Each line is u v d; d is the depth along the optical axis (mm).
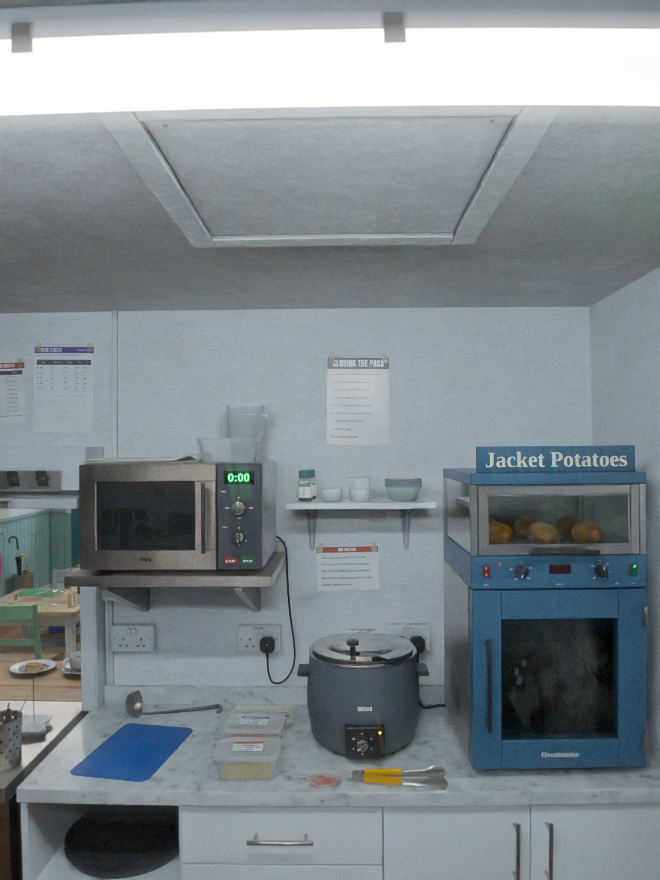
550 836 1619
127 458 2065
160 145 1026
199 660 2261
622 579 1704
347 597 2257
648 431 1834
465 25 690
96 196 1248
